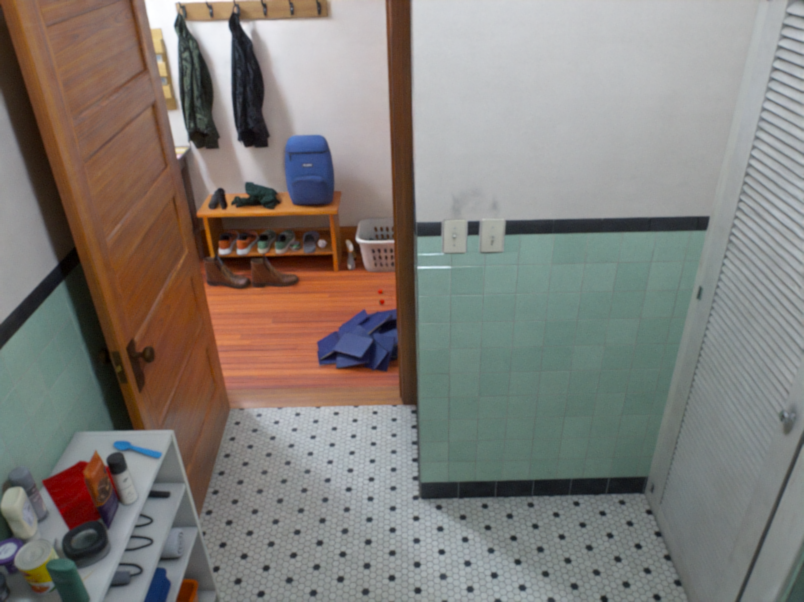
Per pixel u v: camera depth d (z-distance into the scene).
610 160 1.959
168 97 4.056
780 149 1.649
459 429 2.502
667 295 2.205
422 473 2.621
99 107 1.850
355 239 4.640
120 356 1.936
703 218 2.057
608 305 2.222
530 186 1.998
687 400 2.252
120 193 2.003
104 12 1.932
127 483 1.634
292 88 4.105
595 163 1.963
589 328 2.270
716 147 1.943
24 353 1.671
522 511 2.636
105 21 1.937
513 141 1.924
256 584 2.367
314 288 4.227
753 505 1.816
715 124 1.906
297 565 2.435
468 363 2.339
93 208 1.784
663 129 1.912
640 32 1.771
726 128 1.913
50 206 1.817
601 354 2.328
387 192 4.477
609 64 1.814
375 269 4.379
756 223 1.792
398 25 2.310
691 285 2.186
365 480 2.795
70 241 1.922
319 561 2.448
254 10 3.848
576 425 2.501
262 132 4.090
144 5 2.235
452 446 2.547
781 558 1.687
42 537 1.580
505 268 2.141
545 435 2.525
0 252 1.587
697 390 2.171
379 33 3.945
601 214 2.050
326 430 3.070
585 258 2.128
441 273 2.147
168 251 2.424
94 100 1.844
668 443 2.422
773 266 1.701
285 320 3.902
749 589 1.854
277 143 4.287
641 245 2.105
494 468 2.613
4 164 1.610
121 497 1.649
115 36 2.008
